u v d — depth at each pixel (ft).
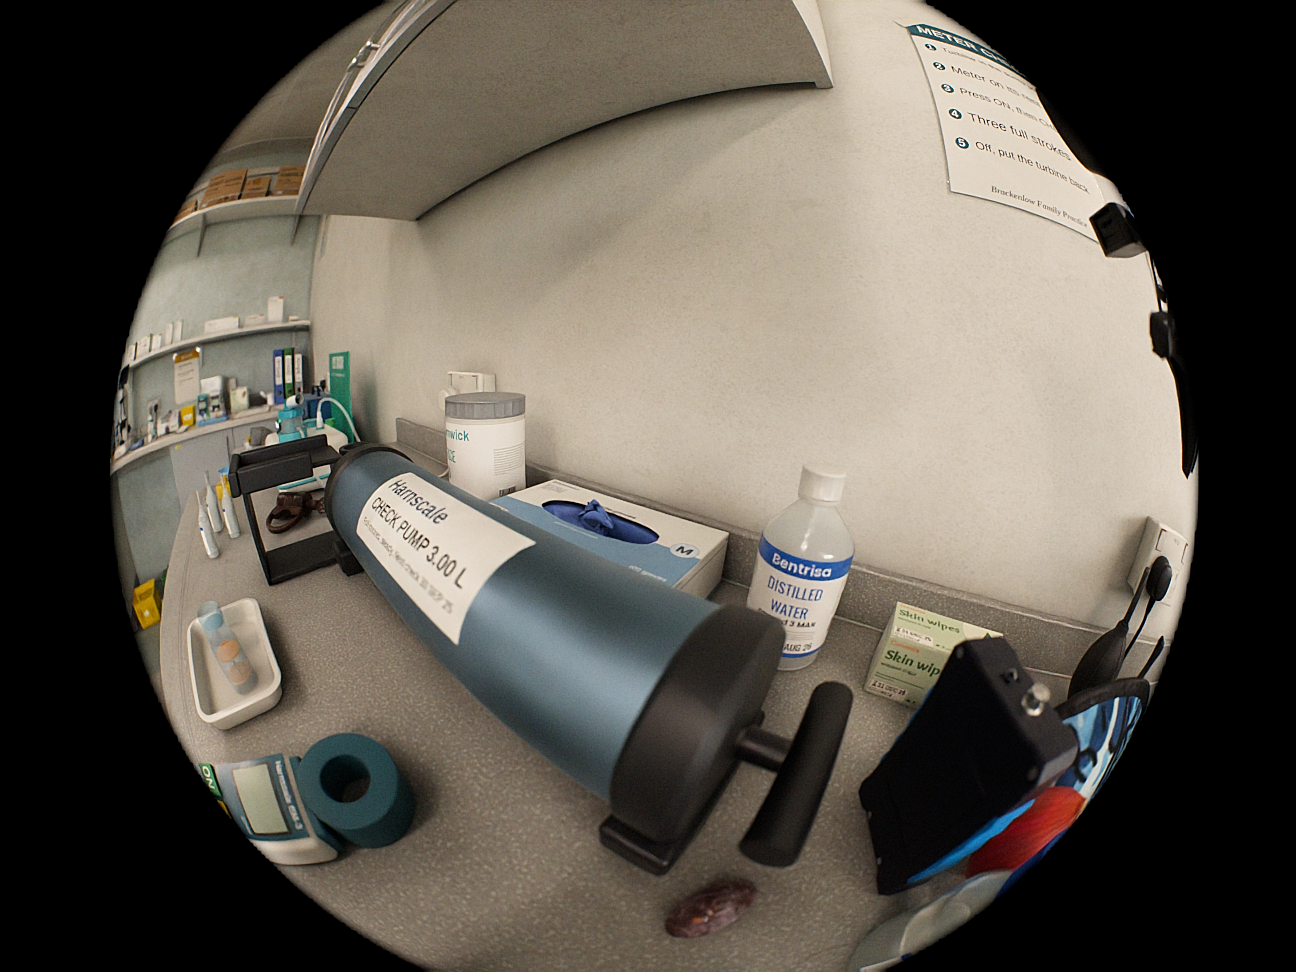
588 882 0.383
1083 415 0.628
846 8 0.520
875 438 1.038
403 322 2.530
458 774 0.545
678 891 0.377
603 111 1.111
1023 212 0.578
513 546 0.647
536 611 0.525
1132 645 0.414
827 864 0.398
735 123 0.984
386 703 0.656
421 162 1.337
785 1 0.388
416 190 1.671
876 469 1.055
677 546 1.136
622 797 0.362
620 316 1.434
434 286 2.174
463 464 1.421
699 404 1.339
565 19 0.531
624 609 0.518
